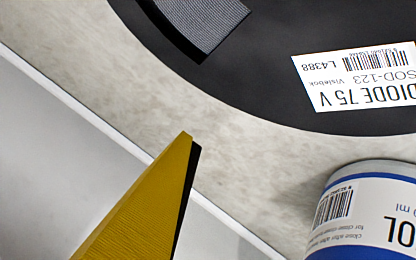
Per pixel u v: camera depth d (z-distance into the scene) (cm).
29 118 31.4
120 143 33.9
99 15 27.8
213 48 25.5
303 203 33.0
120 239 6.2
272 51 24.3
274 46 24.1
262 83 25.8
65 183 31.3
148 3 26.0
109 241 6.1
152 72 29.4
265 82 25.7
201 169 33.9
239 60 25.3
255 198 34.2
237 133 30.6
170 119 31.6
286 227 35.3
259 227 36.2
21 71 32.0
